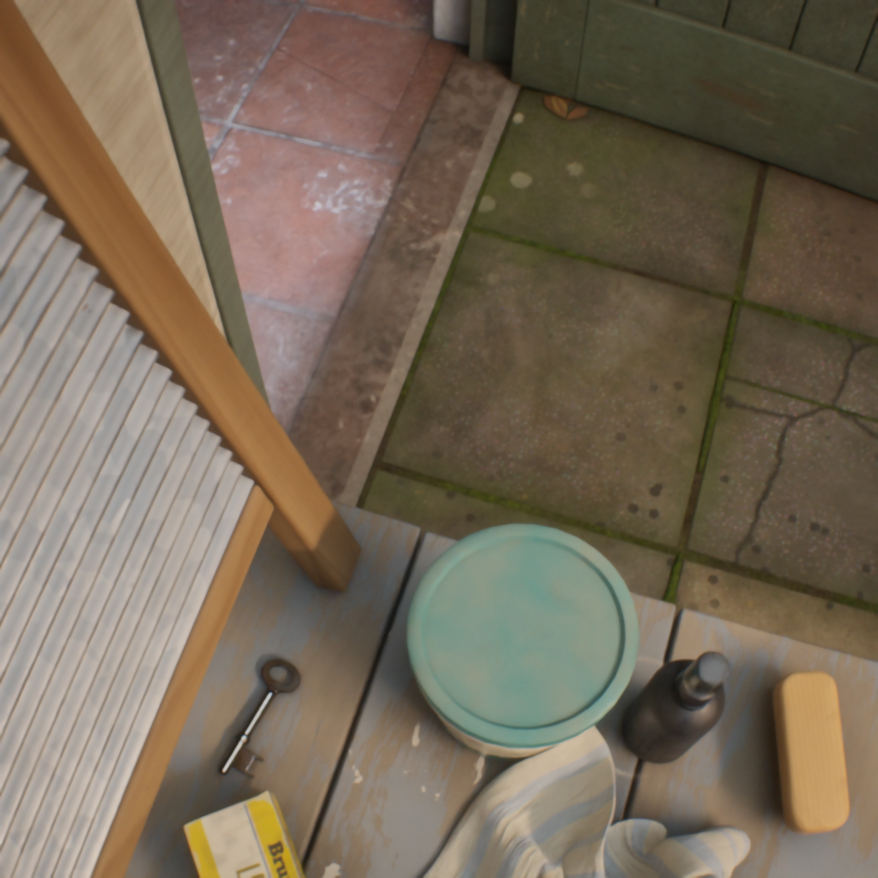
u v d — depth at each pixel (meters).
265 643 0.654
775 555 1.345
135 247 0.423
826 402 1.450
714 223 1.590
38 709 0.423
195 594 0.519
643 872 0.575
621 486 1.389
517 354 1.480
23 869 0.418
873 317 1.517
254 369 0.895
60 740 0.432
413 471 1.398
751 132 1.593
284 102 1.694
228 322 0.804
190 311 0.466
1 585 0.392
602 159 1.645
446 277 1.540
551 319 1.506
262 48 1.754
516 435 1.422
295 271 1.540
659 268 1.550
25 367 0.389
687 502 1.381
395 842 0.600
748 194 1.618
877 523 1.366
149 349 0.457
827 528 1.362
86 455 0.432
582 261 1.553
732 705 0.637
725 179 1.631
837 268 1.556
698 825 0.603
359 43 1.758
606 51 1.573
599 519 1.368
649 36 1.516
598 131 1.672
